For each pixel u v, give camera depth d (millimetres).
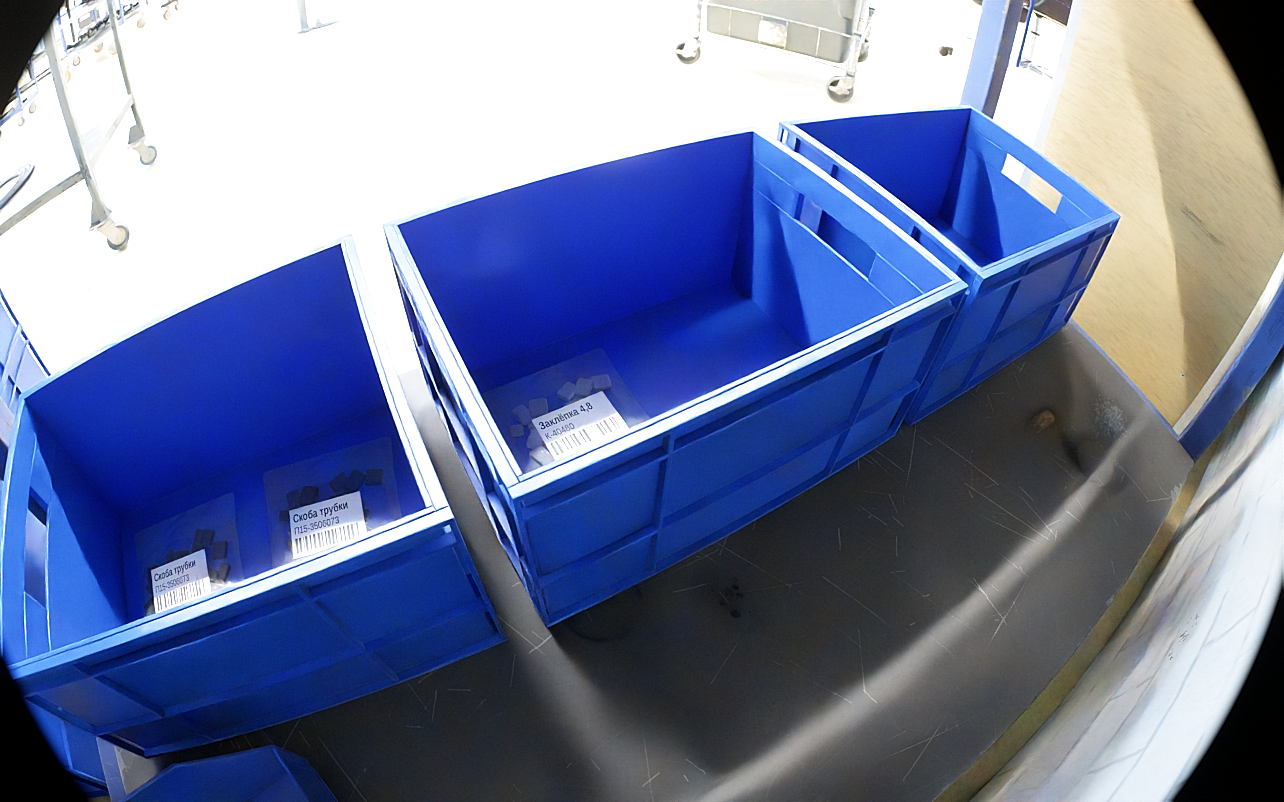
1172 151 635
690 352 694
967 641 481
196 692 326
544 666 475
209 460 543
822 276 623
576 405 605
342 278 504
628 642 492
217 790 315
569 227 597
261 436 565
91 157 925
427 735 427
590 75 1615
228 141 1450
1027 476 602
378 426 615
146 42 3175
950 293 459
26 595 269
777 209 645
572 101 1484
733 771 417
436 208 511
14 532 282
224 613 287
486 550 544
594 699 458
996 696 441
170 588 441
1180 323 736
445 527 345
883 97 1657
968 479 601
